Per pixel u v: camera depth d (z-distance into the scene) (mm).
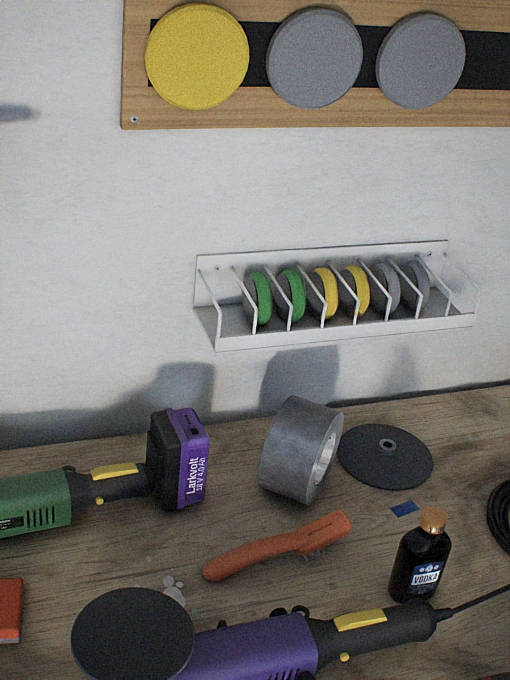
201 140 1088
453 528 1197
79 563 1073
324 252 1240
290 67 1029
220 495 1204
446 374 1475
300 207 1191
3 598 985
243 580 1080
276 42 1009
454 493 1258
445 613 1010
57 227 1090
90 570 1066
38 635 977
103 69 997
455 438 1367
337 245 1248
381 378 1429
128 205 1105
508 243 1353
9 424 1237
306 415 1155
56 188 1060
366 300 1206
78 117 1019
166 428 1123
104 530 1125
